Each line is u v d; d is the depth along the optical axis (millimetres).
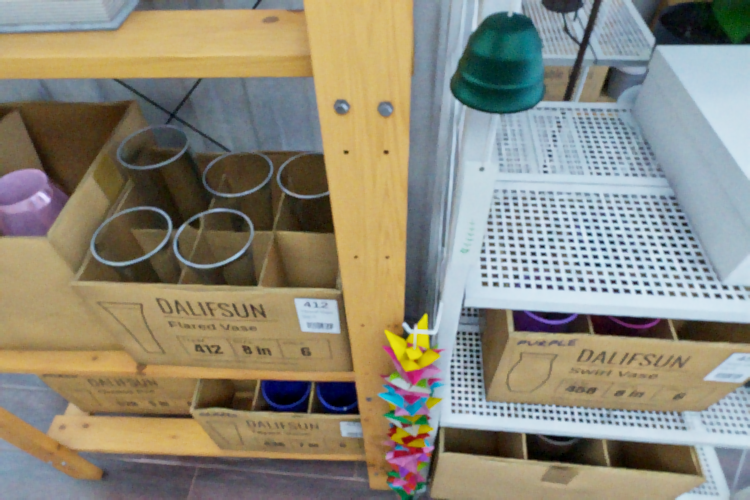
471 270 529
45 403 1332
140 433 1099
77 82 850
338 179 400
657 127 642
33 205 595
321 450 1039
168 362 750
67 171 877
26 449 1021
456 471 852
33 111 774
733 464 1176
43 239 569
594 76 1734
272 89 829
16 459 1234
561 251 543
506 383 744
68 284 633
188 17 385
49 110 772
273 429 945
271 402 929
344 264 488
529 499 947
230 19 380
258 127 890
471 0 686
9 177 623
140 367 759
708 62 612
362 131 362
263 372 747
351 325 579
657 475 776
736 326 691
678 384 696
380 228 444
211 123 893
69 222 604
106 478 1197
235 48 348
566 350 652
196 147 948
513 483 866
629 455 1024
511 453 908
